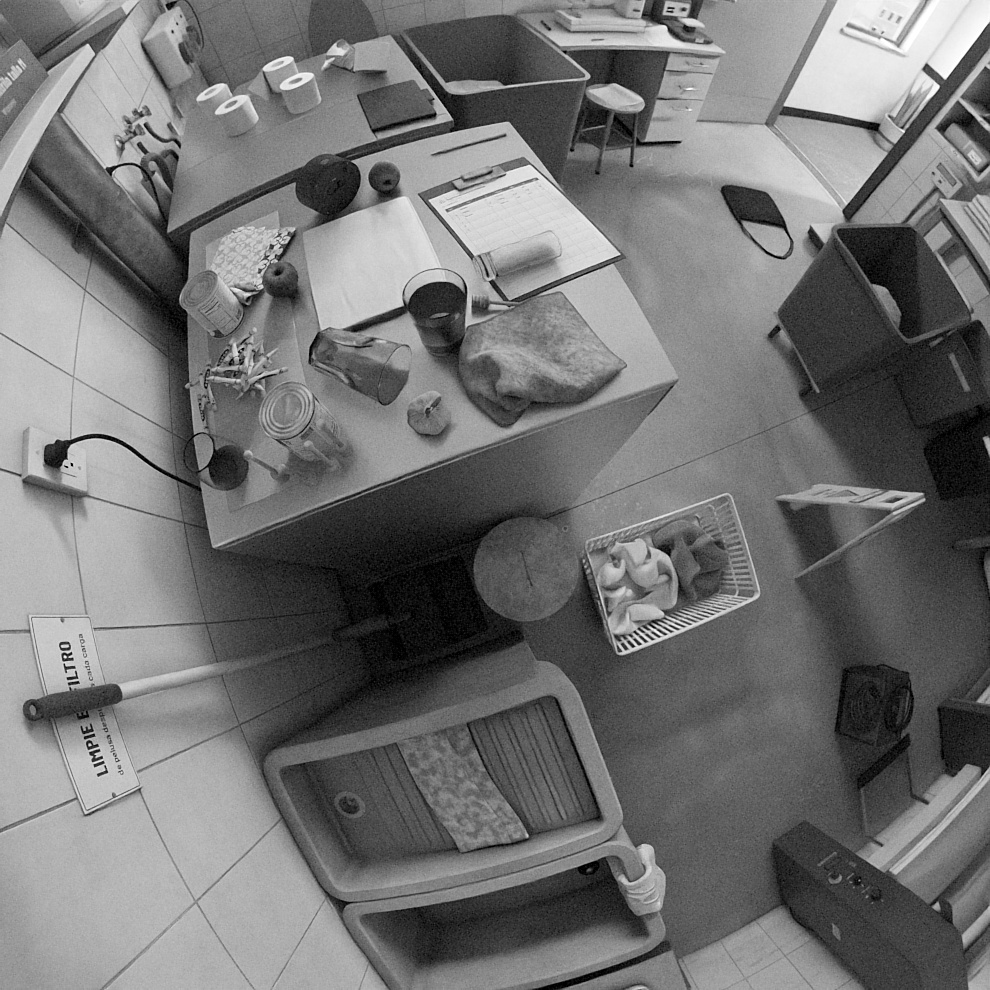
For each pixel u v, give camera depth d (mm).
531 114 1352
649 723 1486
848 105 2141
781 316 1647
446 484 727
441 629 1463
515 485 934
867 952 609
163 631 575
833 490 1468
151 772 408
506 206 692
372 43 714
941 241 1448
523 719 721
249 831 527
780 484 1670
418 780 723
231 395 626
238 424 616
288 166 745
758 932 1140
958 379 1334
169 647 574
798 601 1566
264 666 853
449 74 1671
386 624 734
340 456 603
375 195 710
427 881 606
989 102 729
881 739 1146
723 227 1965
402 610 1476
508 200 695
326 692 1102
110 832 289
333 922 557
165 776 429
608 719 1495
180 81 851
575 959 576
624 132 2139
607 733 1483
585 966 549
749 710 1480
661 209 1981
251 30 1089
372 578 1612
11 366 355
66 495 440
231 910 378
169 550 670
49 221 421
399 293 644
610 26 1329
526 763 709
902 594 1549
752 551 1615
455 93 1177
